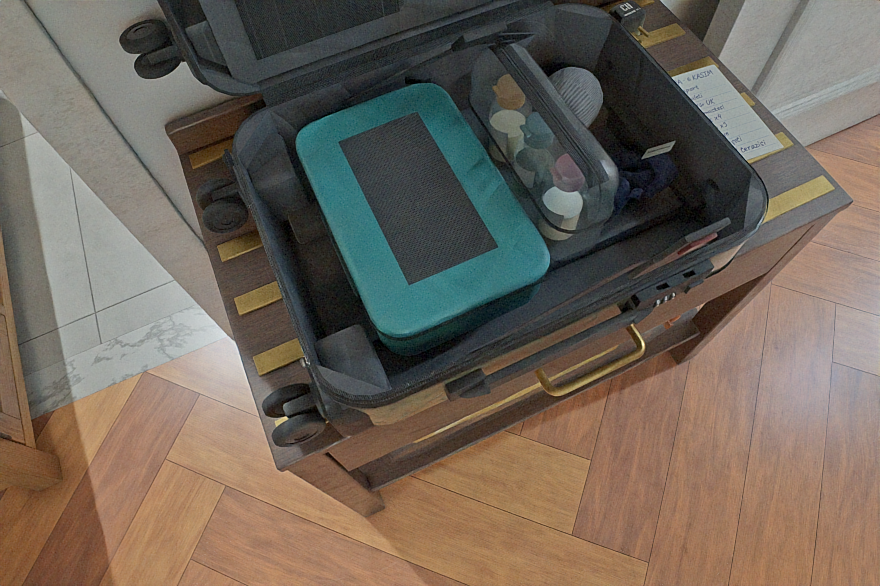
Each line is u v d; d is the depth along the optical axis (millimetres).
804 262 1174
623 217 591
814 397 1046
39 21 525
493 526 973
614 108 648
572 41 660
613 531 961
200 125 671
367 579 944
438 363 550
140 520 999
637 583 923
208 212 587
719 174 558
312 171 542
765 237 613
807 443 1009
